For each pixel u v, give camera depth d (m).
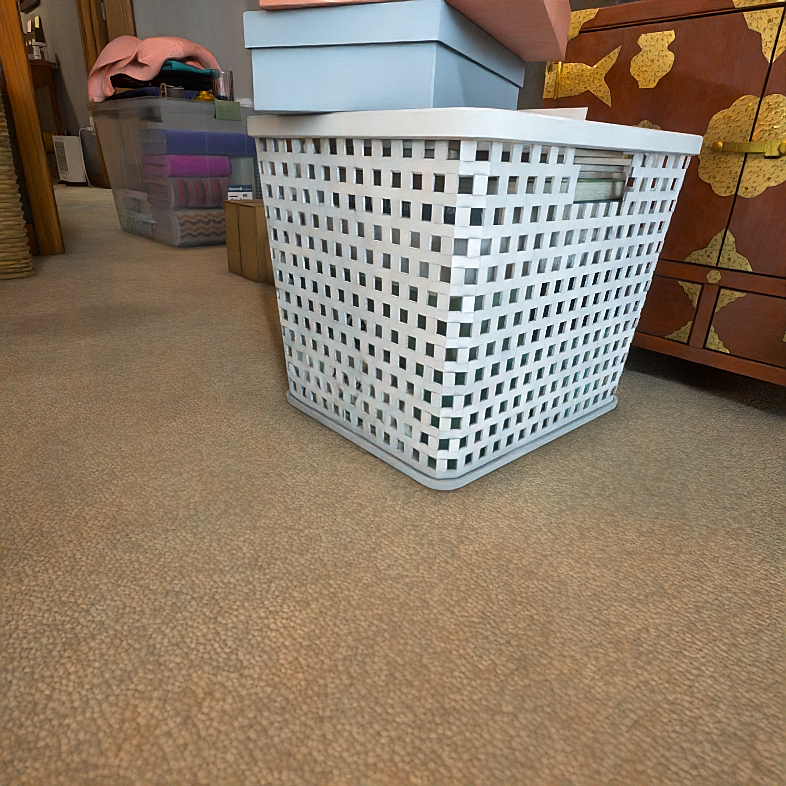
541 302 0.513
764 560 0.455
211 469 0.552
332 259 0.544
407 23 0.420
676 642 0.373
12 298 1.116
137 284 1.268
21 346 0.859
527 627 0.380
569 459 0.597
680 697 0.335
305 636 0.366
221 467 0.556
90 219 2.308
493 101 0.583
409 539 0.463
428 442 0.517
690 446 0.636
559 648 0.365
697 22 0.649
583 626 0.383
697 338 0.732
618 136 0.483
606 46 0.730
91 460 0.559
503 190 0.418
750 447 0.639
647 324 0.777
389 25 0.426
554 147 0.439
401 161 0.436
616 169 0.615
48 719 0.307
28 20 4.377
